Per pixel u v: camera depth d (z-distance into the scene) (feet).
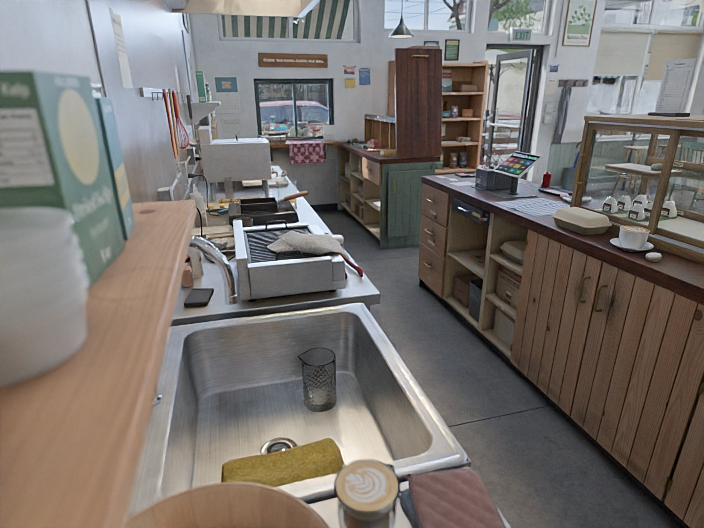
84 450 0.745
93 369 0.967
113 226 1.631
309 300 4.541
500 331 8.743
